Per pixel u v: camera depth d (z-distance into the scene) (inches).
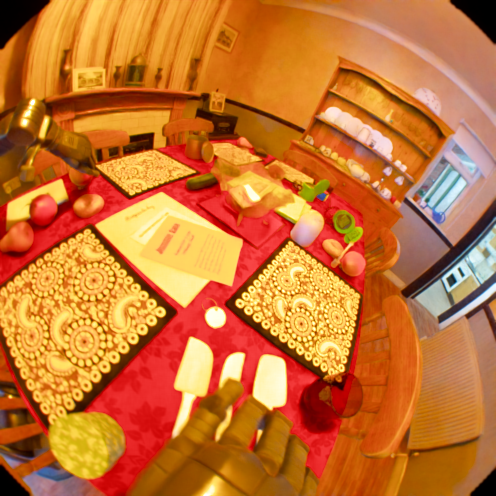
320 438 8.68
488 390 13.49
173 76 38.04
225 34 44.50
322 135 68.15
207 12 24.46
